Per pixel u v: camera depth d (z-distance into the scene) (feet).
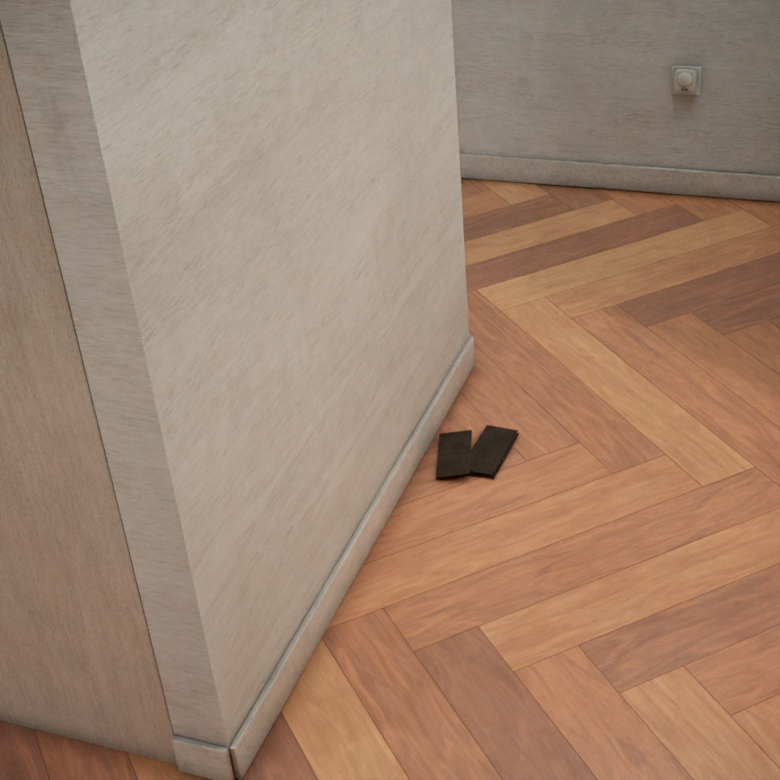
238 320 6.479
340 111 7.355
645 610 8.000
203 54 5.819
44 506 6.464
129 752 7.370
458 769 7.093
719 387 9.941
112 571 6.555
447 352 9.858
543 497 8.997
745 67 11.899
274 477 7.132
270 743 7.352
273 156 6.618
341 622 8.123
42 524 6.545
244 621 6.999
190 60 5.718
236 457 6.653
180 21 5.598
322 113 7.124
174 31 5.562
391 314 8.577
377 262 8.211
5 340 5.927
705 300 11.037
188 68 5.711
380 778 7.084
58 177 5.304
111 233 5.367
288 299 7.011
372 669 7.767
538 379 10.230
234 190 6.264
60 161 5.256
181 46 5.632
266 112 6.481
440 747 7.231
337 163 7.408
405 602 8.228
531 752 7.151
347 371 7.961
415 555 8.596
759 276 11.303
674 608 7.994
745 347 10.378
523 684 7.573
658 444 9.400
